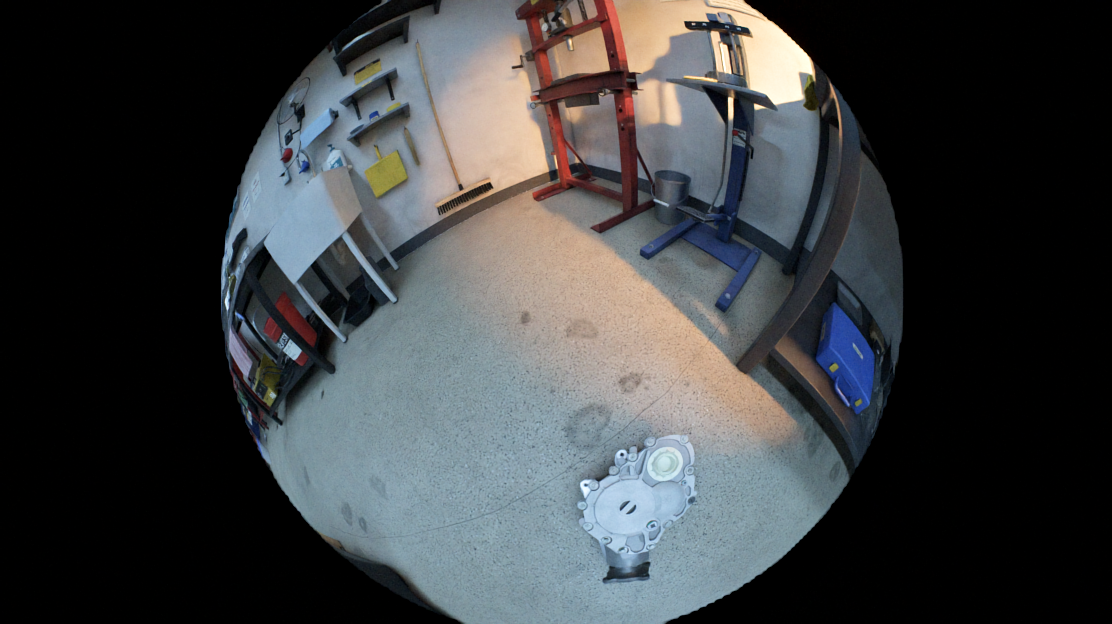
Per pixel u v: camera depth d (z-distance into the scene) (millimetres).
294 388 650
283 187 410
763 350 409
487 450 506
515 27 734
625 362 638
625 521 255
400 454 481
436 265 1207
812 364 291
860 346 162
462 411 597
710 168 885
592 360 663
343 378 716
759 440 352
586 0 456
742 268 749
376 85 535
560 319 791
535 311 835
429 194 1299
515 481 438
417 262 1298
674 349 631
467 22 540
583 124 1455
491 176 1501
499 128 1296
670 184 912
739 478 303
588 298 835
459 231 1460
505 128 1319
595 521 269
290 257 454
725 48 303
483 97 1073
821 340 301
